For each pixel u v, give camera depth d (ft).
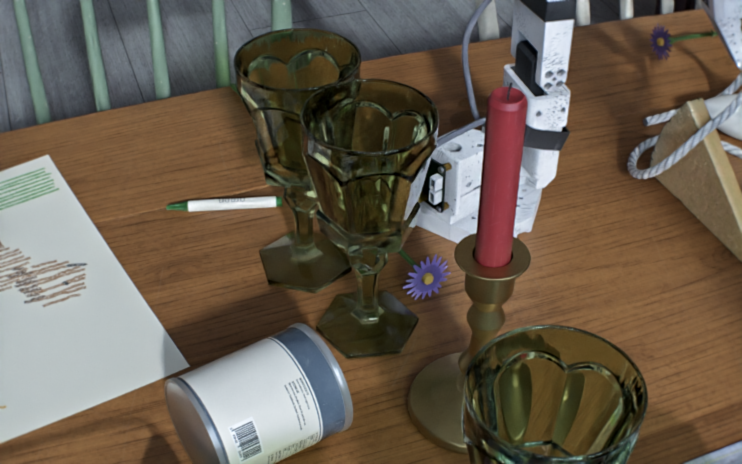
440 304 2.572
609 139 3.117
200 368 2.107
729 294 2.595
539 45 2.528
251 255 2.709
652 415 2.292
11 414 2.282
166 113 3.215
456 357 2.388
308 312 2.550
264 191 2.914
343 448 2.230
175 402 2.114
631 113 3.236
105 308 2.551
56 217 2.822
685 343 2.464
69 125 3.171
